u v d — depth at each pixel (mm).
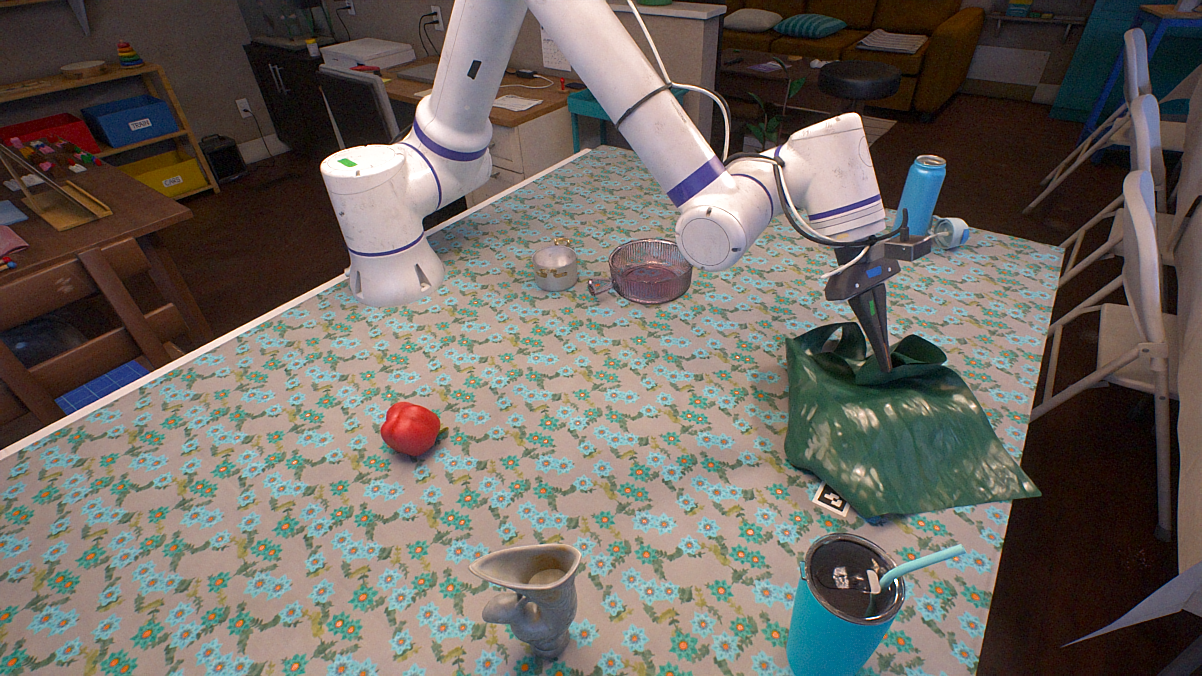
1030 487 813
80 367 1276
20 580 754
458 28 1003
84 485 874
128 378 1556
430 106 1152
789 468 854
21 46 3004
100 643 686
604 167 1781
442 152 1179
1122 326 1638
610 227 1470
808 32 4458
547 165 2535
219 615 708
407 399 998
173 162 3662
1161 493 1516
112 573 757
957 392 923
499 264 1345
